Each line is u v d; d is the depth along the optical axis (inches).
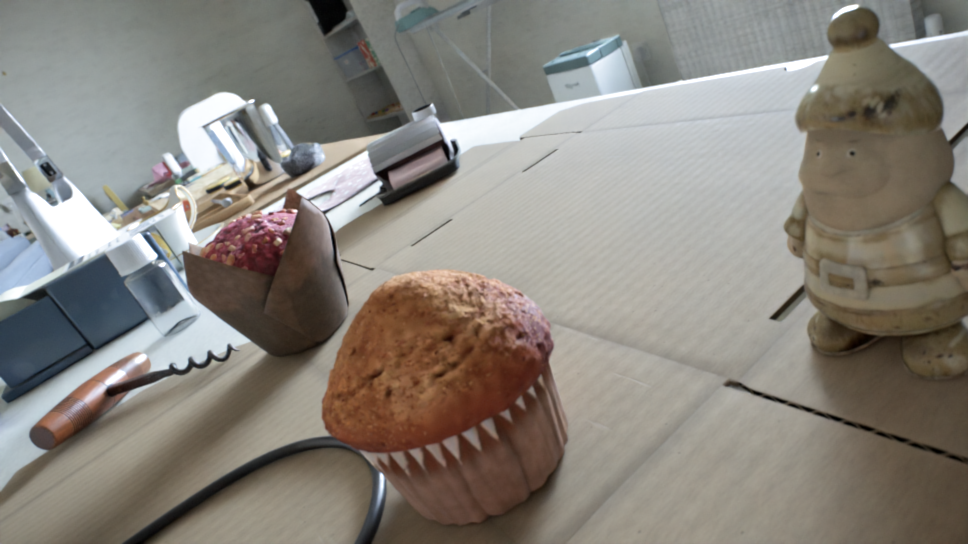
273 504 9.33
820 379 6.83
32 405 20.77
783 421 6.55
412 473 6.79
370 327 6.81
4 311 22.46
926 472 5.41
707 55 97.26
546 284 11.74
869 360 6.76
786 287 8.50
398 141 23.78
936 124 5.52
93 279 23.27
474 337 6.52
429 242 17.06
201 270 12.62
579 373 8.85
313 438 10.11
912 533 5.02
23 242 79.70
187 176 96.11
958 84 11.53
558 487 7.12
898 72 5.46
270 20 181.83
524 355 6.58
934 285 5.86
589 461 7.27
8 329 22.13
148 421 14.55
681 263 10.26
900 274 5.90
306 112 189.92
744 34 90.70
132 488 11.85
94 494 12.35
